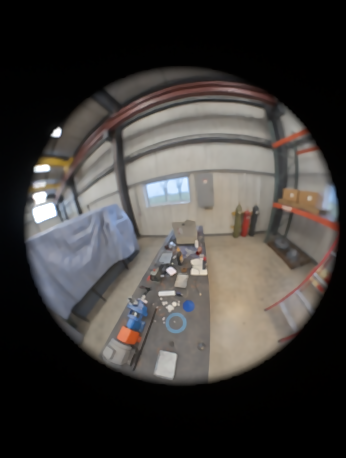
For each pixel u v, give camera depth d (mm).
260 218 2588
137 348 212
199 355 197
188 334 336
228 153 2101
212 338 583
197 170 2358
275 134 1119
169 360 173
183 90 803
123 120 1336
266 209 2403
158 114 1762
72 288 551
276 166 1243
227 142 1952
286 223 1920
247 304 883
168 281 800
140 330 329
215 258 2092
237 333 548
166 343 280
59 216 5785
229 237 2901
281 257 1387
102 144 2399
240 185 2341
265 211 2441
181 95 888
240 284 1267
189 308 499
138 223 3621
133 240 2383
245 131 1580
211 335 624
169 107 1600
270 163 1802
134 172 2863
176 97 947
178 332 353
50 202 4290
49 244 384
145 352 206
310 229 951
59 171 2734
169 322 425
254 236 2634
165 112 1710
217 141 2011
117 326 334
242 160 2085
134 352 177
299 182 1125
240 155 2029
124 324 365
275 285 934
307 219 1045
